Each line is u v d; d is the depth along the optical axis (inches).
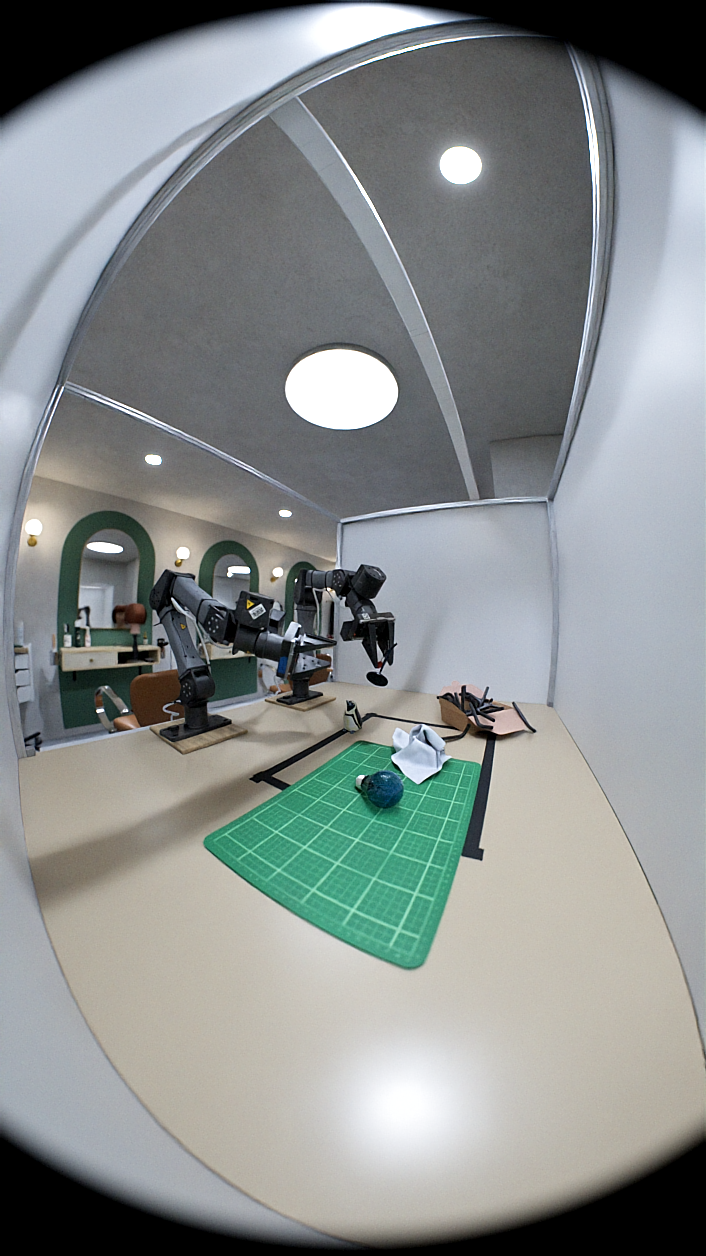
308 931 7.11
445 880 9.52
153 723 50.98
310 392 45.21
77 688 72.60
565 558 30.96
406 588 48.45
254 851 11.02
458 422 23.72
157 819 11.90
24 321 2.10
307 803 15.66
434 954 6.08
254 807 14.82
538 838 11.37
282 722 30.54
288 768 20.23
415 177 8.55
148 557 95.78
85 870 6.98
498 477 58.25
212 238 14.35
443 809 15.04
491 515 41.11
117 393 36.77
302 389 44.26
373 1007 4.29
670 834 6.24
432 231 15.01
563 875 8.50
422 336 14.25
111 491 77.35
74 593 71.67
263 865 10.19
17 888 3.26
